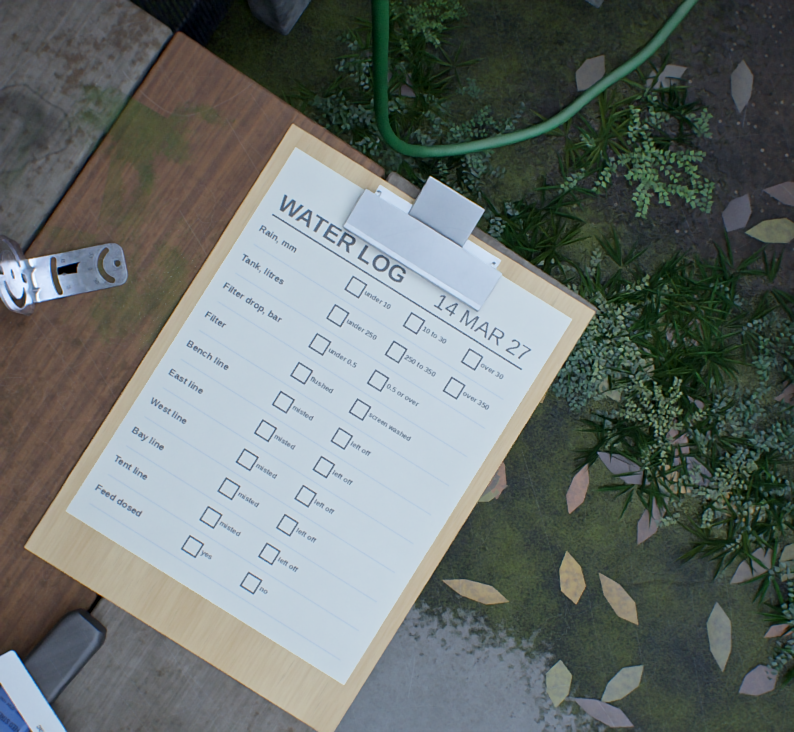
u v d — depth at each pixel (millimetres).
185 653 675
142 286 680
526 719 1516
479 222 1512
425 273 669
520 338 676
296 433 675
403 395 675
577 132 1536
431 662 1518
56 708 674
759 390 1523
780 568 1519
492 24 1539
